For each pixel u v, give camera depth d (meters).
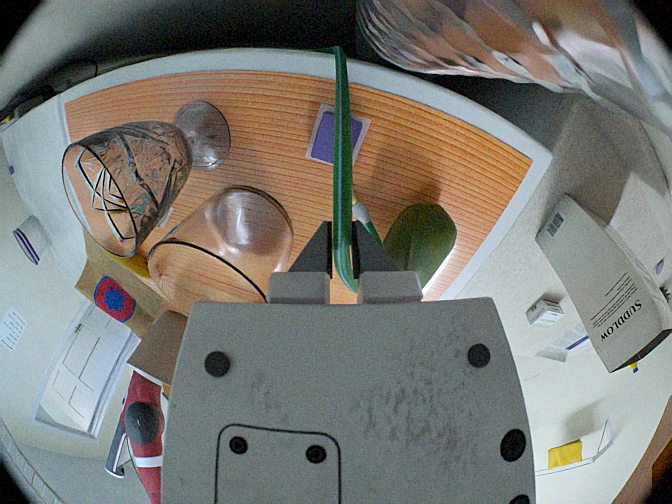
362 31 0.113
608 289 0.135
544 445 0.918
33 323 0.574
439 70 0.097
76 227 0.305
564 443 0.753
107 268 0.387
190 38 0.442
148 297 0.431
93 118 0.151
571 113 0.149
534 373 1.385
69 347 1.377
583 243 0.182
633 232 0.209
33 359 0.510
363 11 0.078
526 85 0.228
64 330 0.894
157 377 0.325
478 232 0.227
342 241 0.092
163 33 0.296
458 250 0.247
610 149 0.148
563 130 0.169
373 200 0.220
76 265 0.435
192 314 0.052
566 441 0.747
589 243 0.172
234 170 0.210
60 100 0.119
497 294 0.380
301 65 0.140
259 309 0.054
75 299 1.042
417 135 0.170
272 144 0.190
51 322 0.760
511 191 0.186
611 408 0.525
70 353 1.350
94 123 0.156
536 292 0.364
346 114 0.088
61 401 0.920
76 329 1.564
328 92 0.154
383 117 0.164
